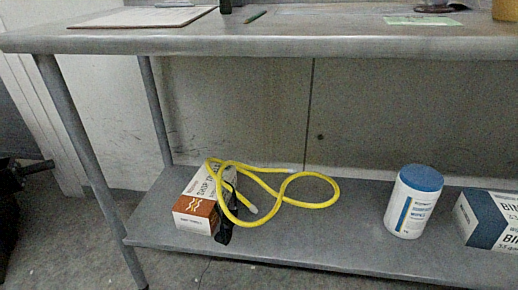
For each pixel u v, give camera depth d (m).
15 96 1.147
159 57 0.958
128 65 0.994
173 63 0.962
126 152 1.225
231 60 0.923
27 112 1.183
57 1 0.910
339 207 0.929
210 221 0.816
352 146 1.026
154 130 1.134
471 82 0.841
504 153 0.946
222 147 1.125
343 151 1.044
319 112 0.974
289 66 0.903
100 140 1.211
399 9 0.613
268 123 1.031
